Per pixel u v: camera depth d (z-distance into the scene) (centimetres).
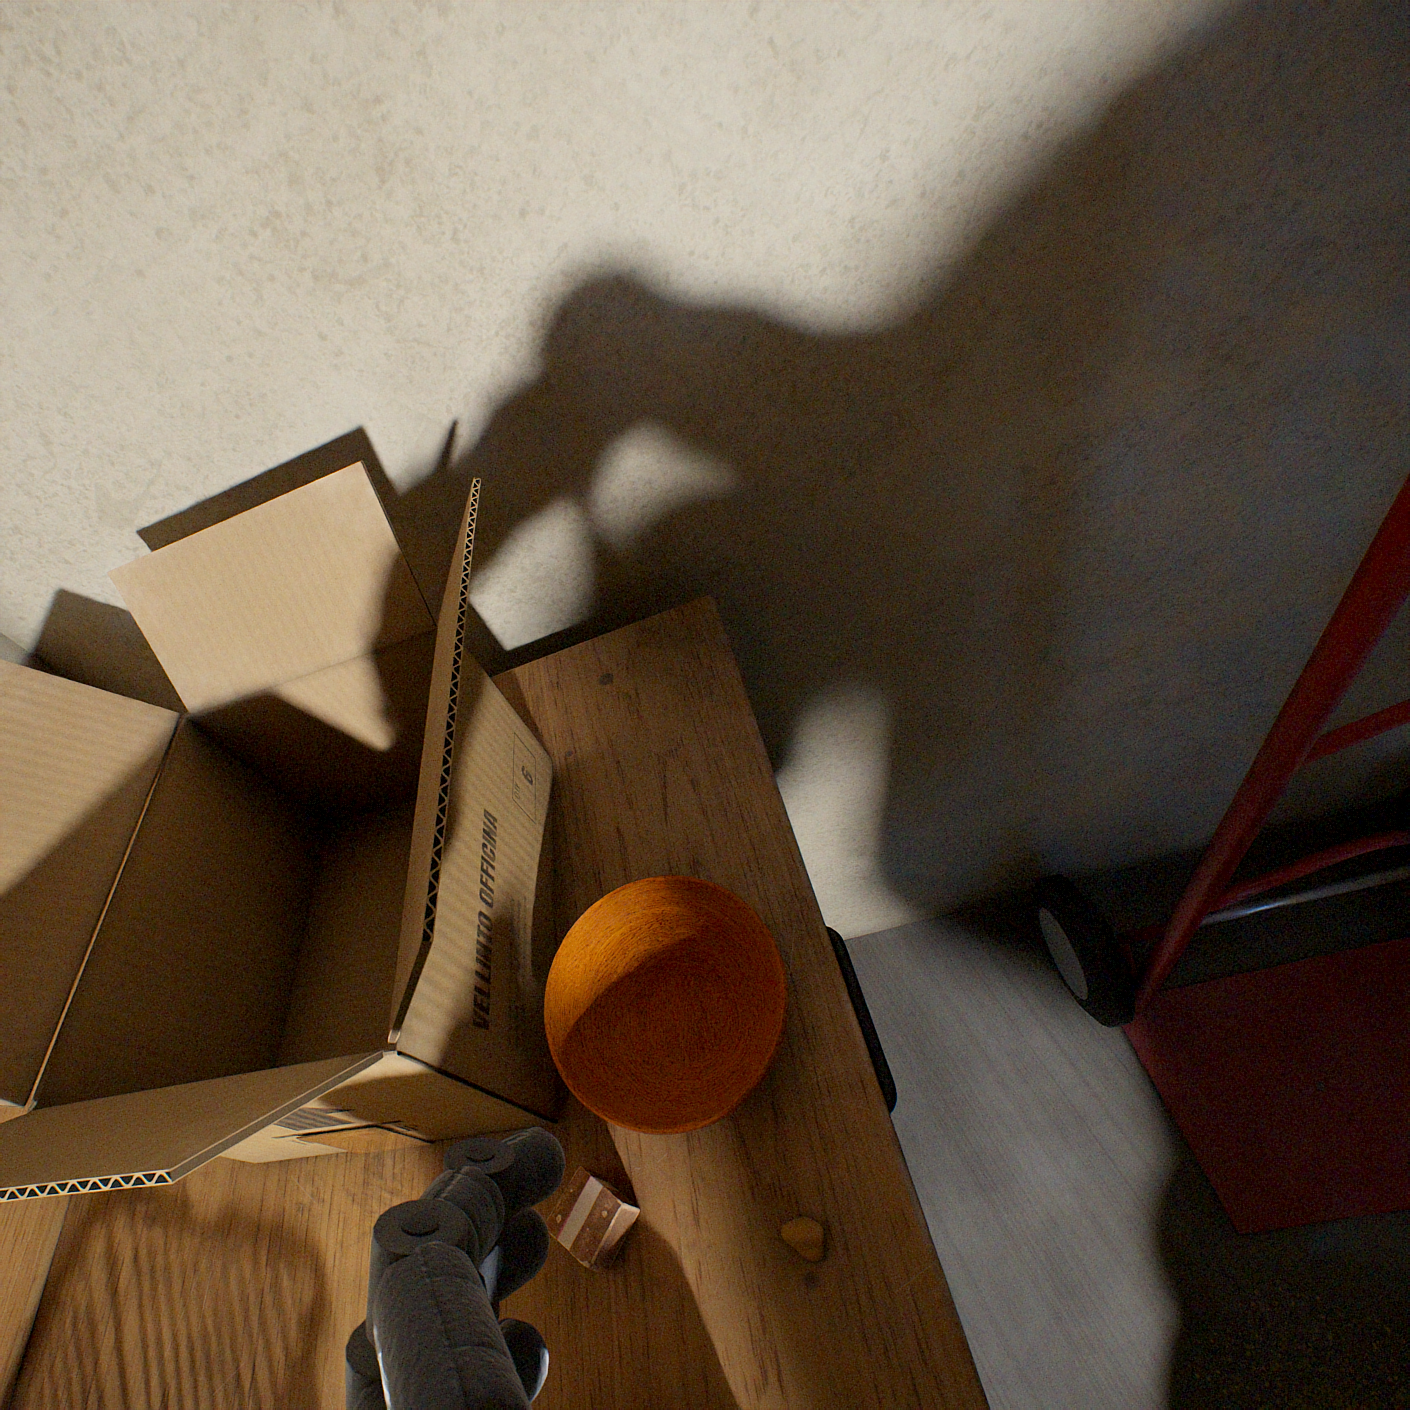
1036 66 38.0
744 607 64.1
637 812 47.9
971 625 68.7
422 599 42.0
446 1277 11.8
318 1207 40.9
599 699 55.1
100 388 45.2
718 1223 33.3
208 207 38.9
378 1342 11.5
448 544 56.1
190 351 44.1
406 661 44.5
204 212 39.1
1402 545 38.3
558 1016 37.2
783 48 36.5
